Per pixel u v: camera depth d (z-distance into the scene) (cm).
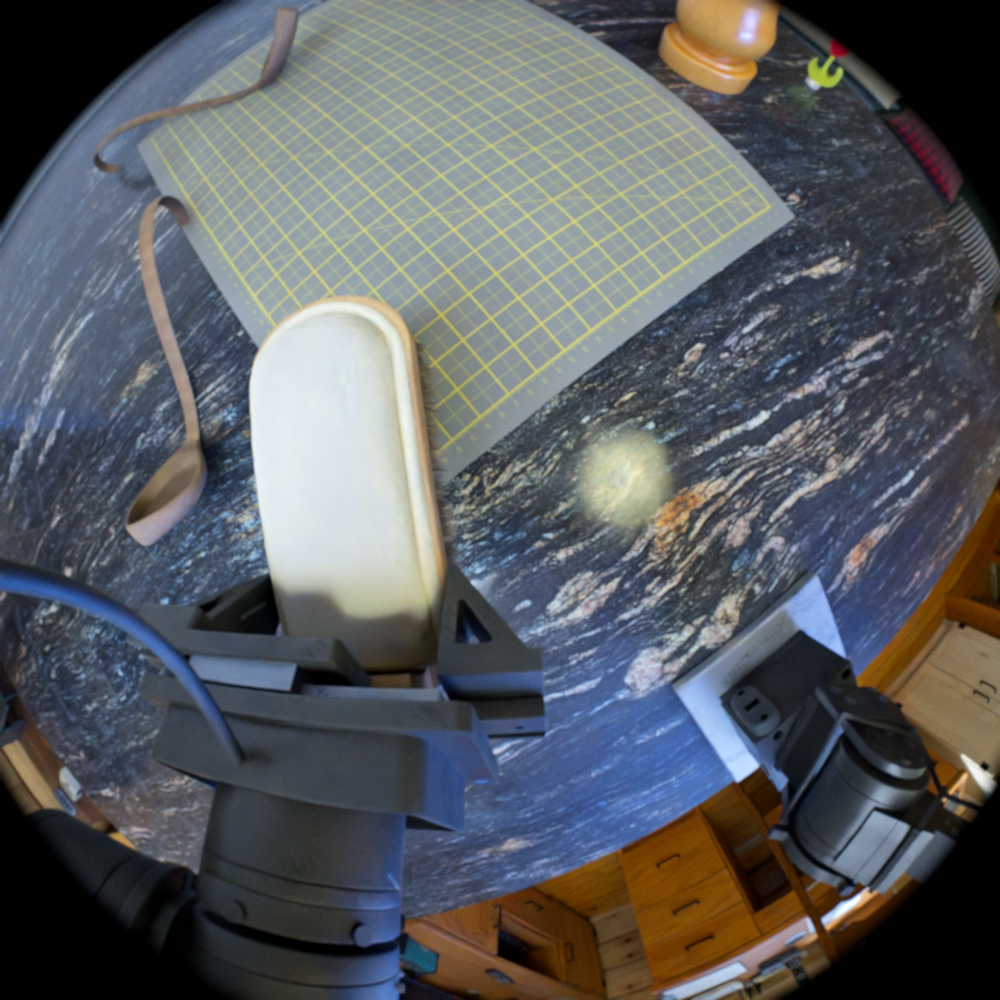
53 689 32.2
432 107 24.6
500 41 23.4
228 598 12.7
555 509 28.5
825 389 27.2
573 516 28.5
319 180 25.5
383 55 23.6
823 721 19.6
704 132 24.4
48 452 28.4
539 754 30.8
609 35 23.2
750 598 29.1
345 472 12.7
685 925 82.5
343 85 24.1
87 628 30.6
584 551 28.8
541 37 23.2
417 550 14.6
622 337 26.8
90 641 30.8
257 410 13.1
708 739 29.3
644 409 27.7
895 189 24.0
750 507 28.3
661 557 28.8
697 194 25.3
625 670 29.8
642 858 122.3
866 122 22.8
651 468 28.1
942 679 102.5
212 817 6.6
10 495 29.1
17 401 27.7
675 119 24.3
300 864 6.0
